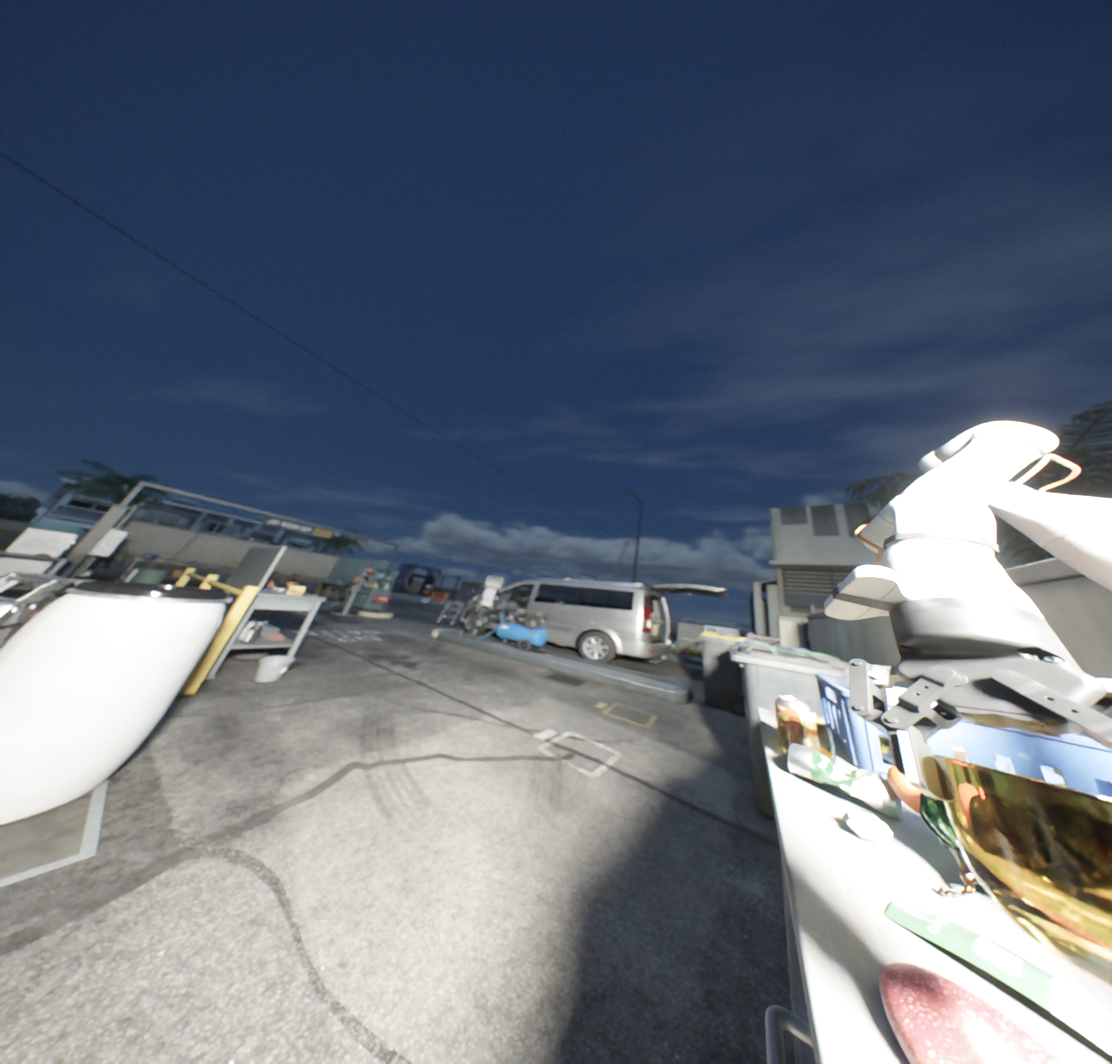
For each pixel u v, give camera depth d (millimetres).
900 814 394
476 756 1657
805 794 420
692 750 2109
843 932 227
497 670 3648
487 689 2864
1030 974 200
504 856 1041
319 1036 581
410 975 690
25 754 928
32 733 941
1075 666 176
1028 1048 158
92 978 618
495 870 983
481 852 1045
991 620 202
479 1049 592
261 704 1932
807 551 10318
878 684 235
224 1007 602
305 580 12284
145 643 1121
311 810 1129
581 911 887
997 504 407
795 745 488
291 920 767
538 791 1423
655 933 853
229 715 1745
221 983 636
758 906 980
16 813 927
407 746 1666
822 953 210
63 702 983
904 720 202
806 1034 223
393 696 2372
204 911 761
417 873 937
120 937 689
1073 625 650
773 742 604
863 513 9920
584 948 792
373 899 844
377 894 859
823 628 2697
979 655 203
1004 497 405
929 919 240
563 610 5695
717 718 2915
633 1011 679
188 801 1095
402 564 29591
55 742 966
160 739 1436
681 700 3276
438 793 1317
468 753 1677
